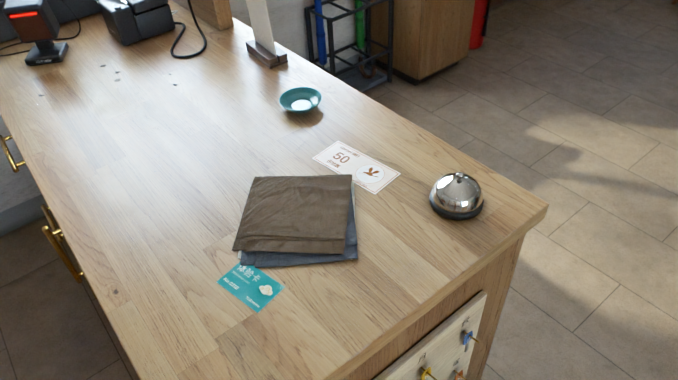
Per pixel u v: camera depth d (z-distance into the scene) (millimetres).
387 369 728
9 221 2099
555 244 1909
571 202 2069
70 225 814
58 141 992
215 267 732
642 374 1515
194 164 913
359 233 766
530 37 3158
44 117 1061
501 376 1537
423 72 2709
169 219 811
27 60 1224
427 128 2504
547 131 2432
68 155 955
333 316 660
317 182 838
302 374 602
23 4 1158
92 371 1625
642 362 1543
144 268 738
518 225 760
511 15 3408
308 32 2526
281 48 1233
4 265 1985
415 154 899
